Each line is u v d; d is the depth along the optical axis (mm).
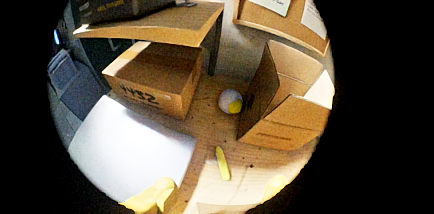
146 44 382
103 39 583
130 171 155
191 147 204
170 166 174
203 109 329
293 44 262
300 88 231
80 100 920
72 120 1008
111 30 113
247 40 329
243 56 372
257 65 372
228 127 284
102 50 672
